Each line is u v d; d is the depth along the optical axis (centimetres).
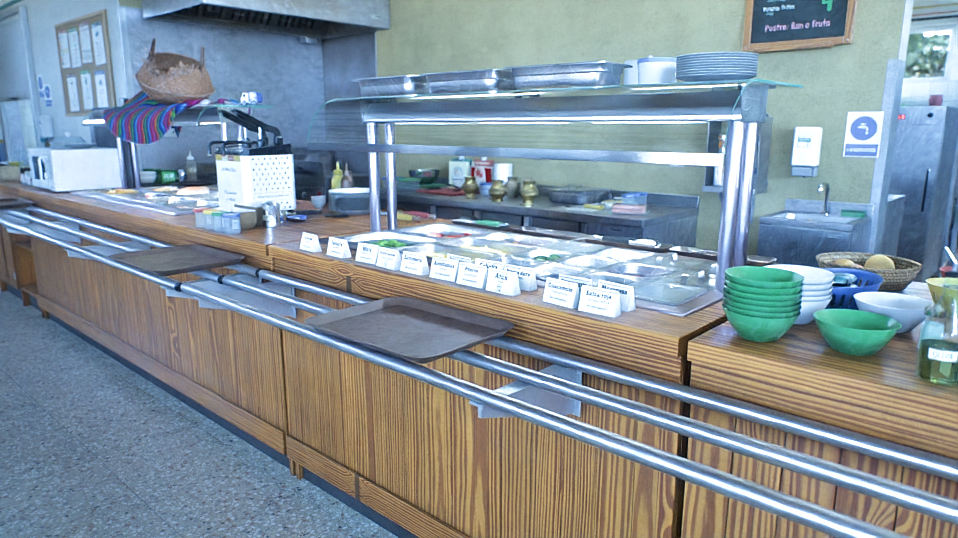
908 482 106.7
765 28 332.6
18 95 643.9
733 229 156.2
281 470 254.5
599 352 142.2
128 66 470.0
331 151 598.6
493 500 173.8
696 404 121.9
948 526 103.8
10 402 316.8
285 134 569.3
